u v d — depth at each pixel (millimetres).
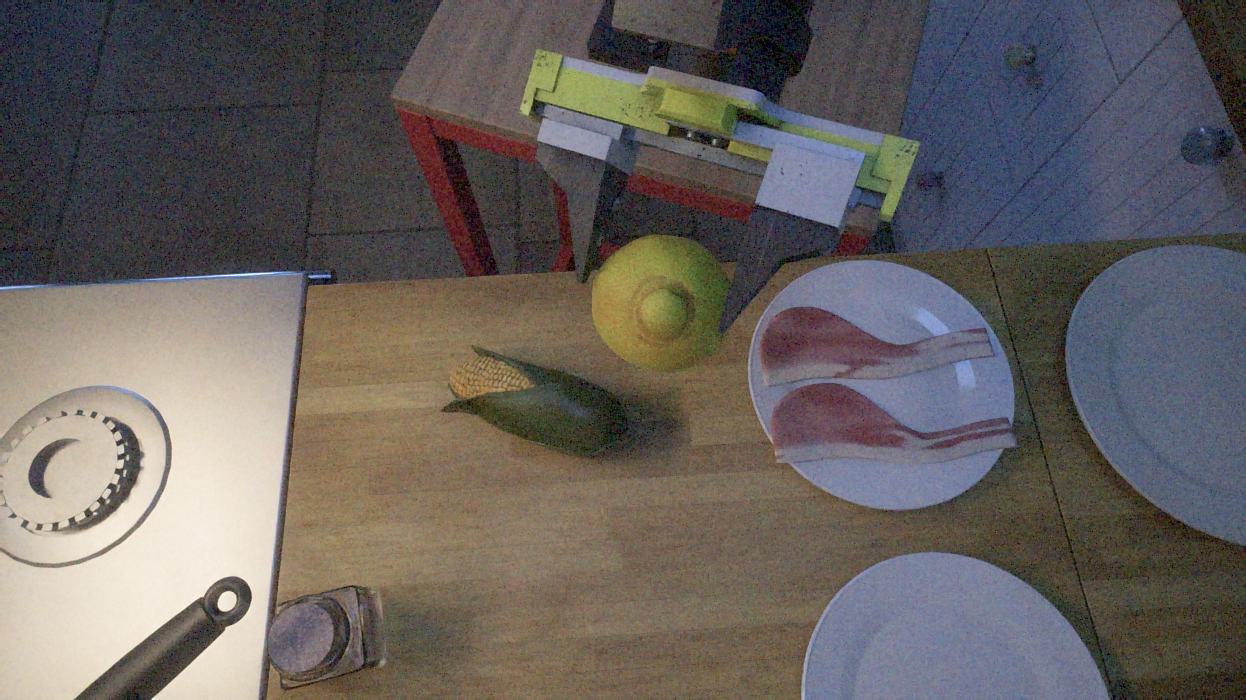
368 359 585
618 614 516
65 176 1720
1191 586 524
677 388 577
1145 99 832
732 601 519
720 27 238
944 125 1297
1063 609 518
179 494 556
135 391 585
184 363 594
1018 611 503
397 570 526
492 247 1655
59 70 1832
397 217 1682
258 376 590
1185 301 595
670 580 524
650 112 334
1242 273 592
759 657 506
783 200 306
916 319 589
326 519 539
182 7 1908
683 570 527
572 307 602
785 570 527
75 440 560
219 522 548
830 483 532
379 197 1702
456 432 564
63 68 1834
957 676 494
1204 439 554
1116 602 520
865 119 654
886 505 525
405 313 600
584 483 550
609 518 540
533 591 521
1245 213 715
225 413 579
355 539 534
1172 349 580
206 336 603
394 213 1686
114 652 516
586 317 599
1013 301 605
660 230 1673
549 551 532
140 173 1723
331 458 556
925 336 584
